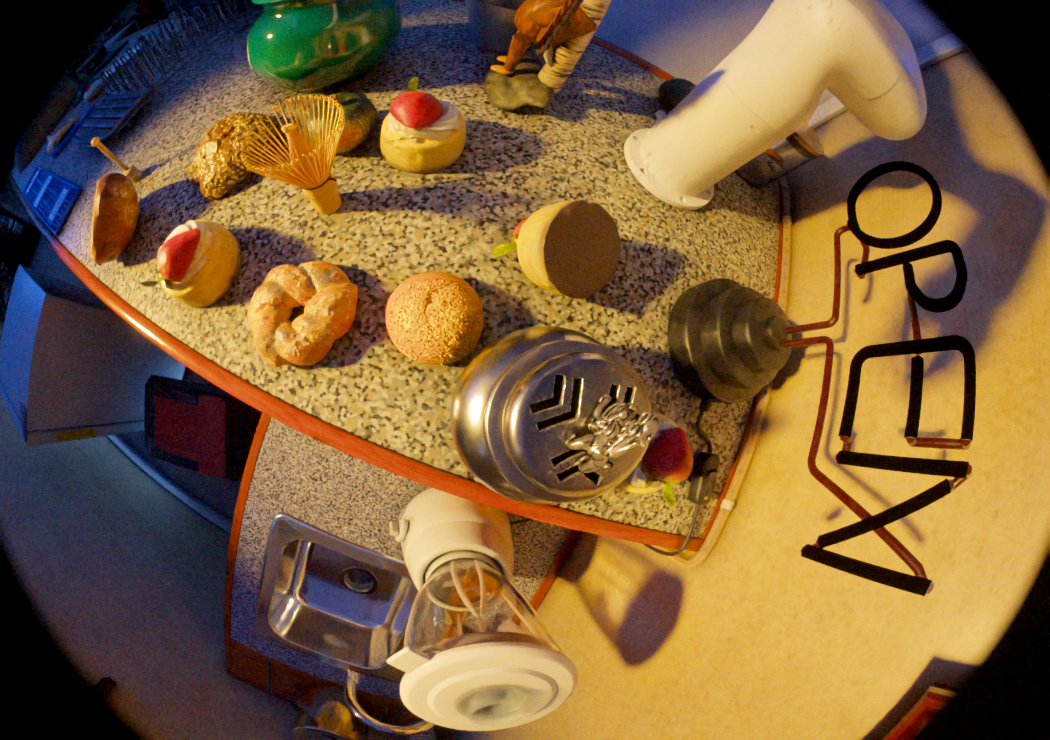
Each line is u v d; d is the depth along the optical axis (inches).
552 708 6.41
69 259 5.12
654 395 11.98
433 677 5.77
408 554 14.48
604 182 12.20
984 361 3.56
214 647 14.66
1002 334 2.77
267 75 6.75
